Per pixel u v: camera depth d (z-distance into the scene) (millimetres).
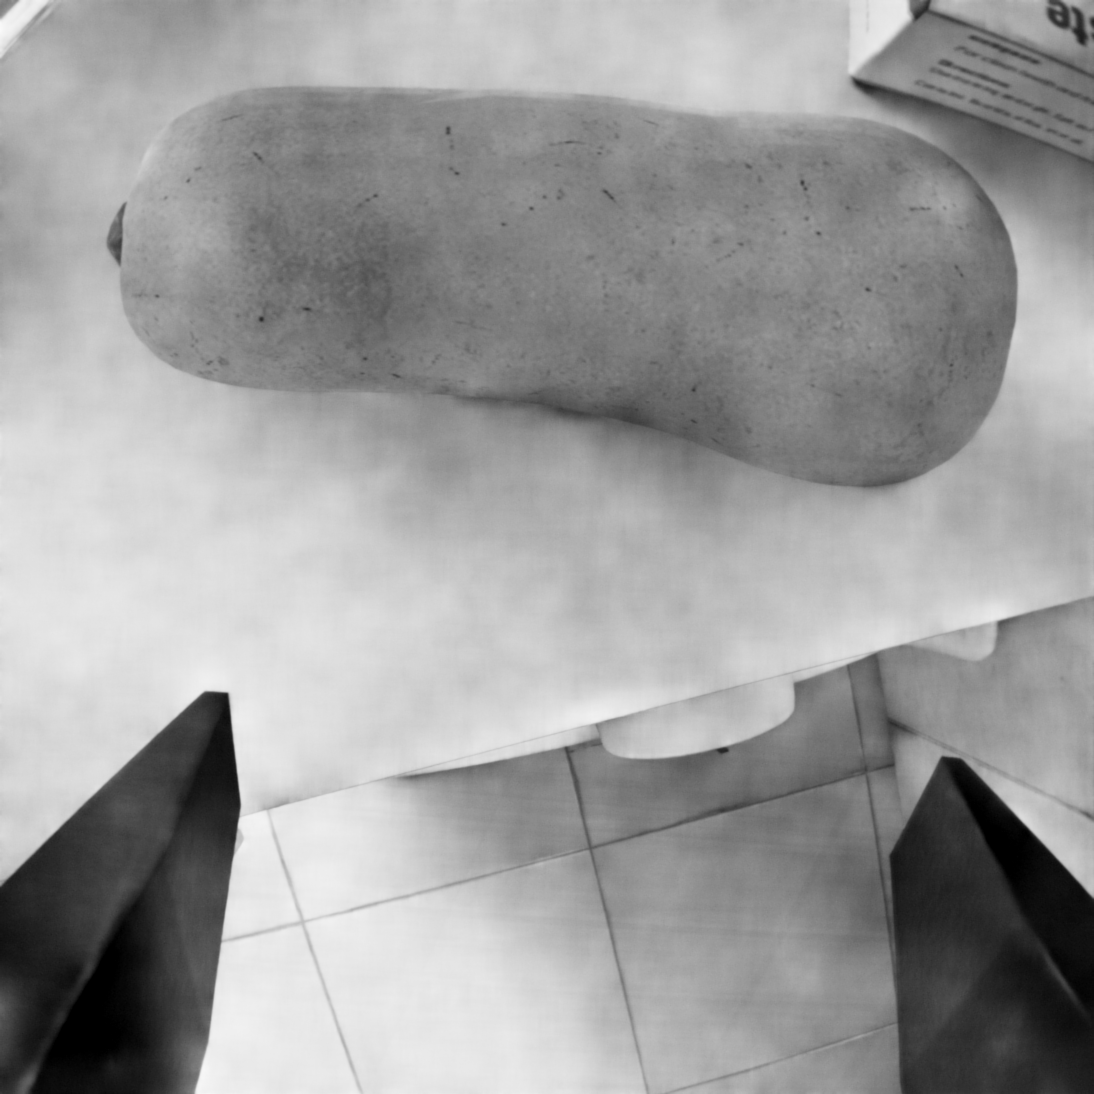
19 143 156
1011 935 53
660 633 183
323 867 1075
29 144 156
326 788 188
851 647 186
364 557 177
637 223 120
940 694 908
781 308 121
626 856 1086
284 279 125
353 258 123
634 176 119
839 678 1053
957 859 61
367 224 121
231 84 156
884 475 141
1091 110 139
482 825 1072
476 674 183
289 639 180
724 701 235
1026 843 58
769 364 126
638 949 1110
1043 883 55
